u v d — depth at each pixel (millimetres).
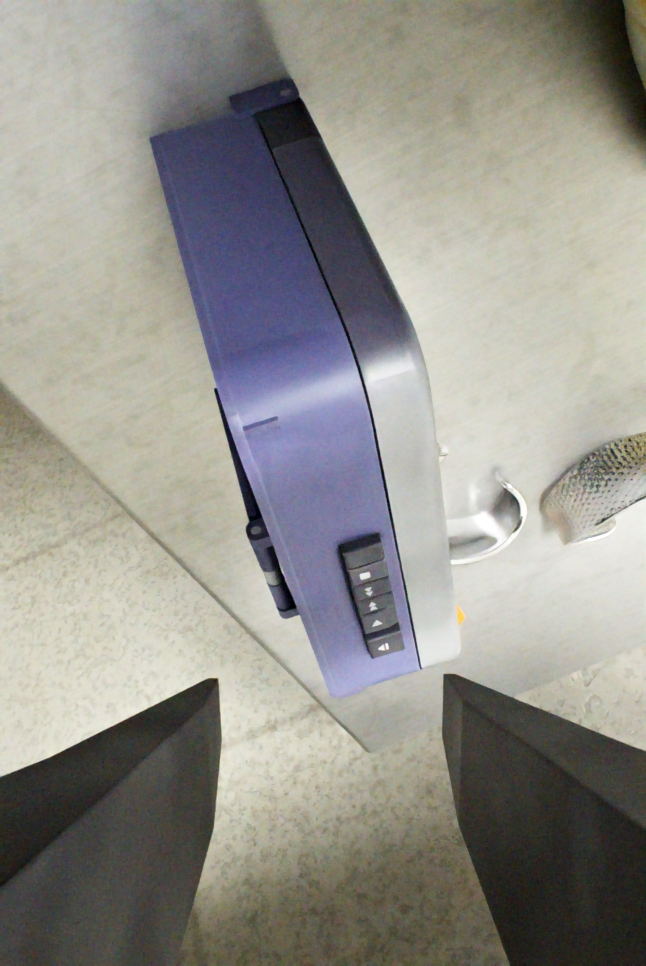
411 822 480
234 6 187
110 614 632
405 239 240
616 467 323
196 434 276
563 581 393
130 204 215
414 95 211
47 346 240
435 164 226
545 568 381
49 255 220
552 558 377
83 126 198
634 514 366
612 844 74
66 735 593
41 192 208
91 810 77
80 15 181
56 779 85
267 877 494
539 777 89
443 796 481
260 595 349
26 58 185
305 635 378
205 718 114
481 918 443
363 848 482
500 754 100
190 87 197
